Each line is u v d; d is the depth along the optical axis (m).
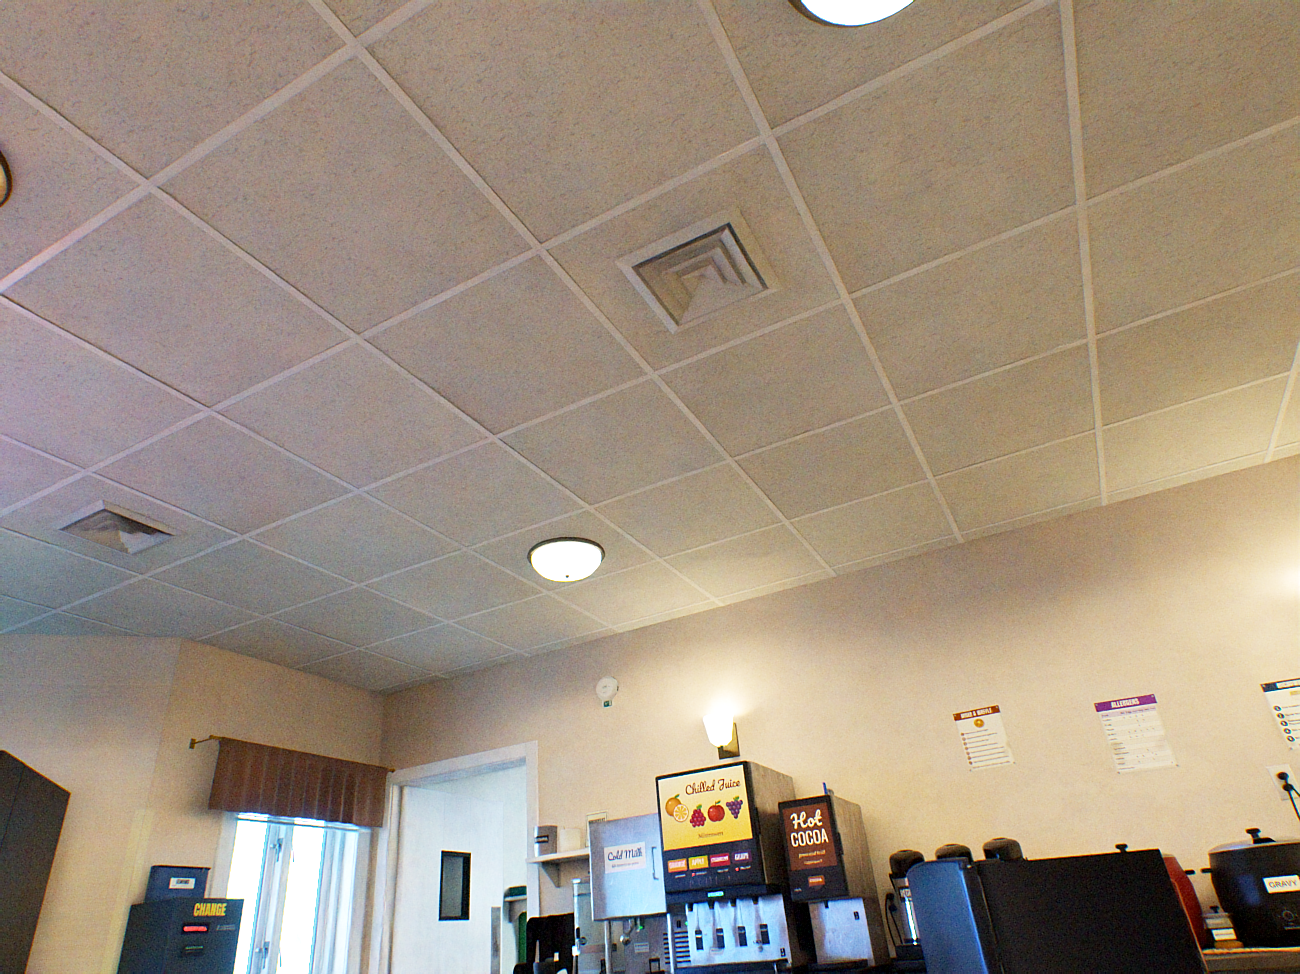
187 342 2.225
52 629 3.852
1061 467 3.240
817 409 2.748
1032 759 3.312
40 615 3.697
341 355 2.321
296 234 1.933
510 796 5.964
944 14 1.590
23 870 3.043
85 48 1.518
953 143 1.855
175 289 2.055
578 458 2.899
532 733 4.514
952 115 1.790
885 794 3.523
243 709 4.248
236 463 2.757
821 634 3.950
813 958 3.257
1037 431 2.985
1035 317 2.416
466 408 2.588
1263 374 2.776
